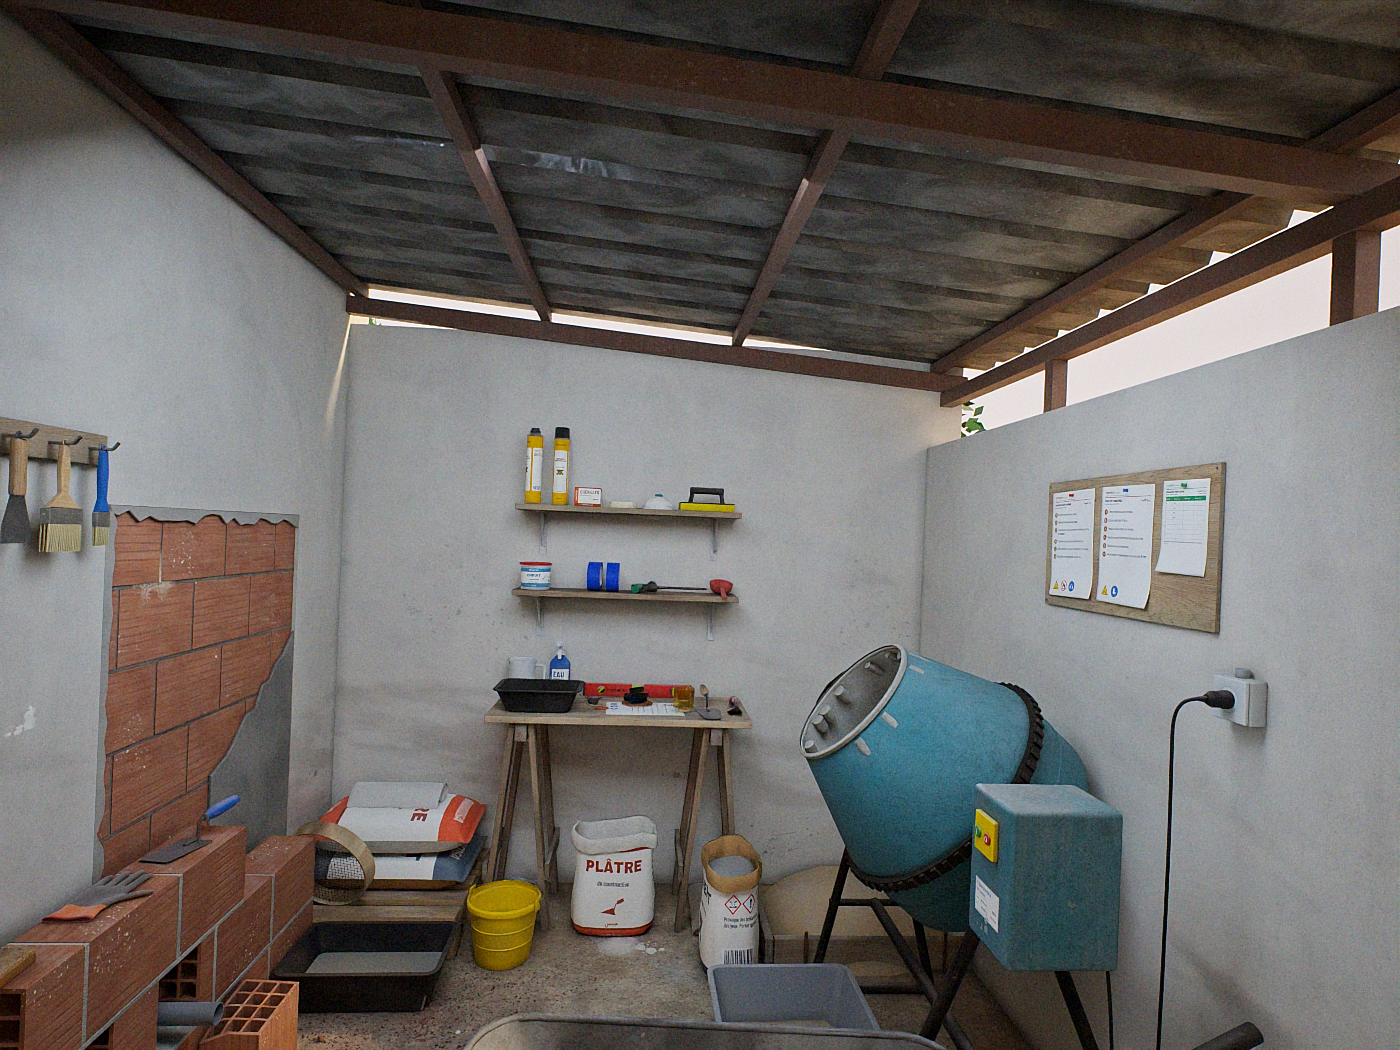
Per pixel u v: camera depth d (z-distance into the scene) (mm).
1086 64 1307
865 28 1281
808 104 1327
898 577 3346
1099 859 1435
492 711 2863
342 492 3171
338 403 3094
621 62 1305
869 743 1874
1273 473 1492
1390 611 1248
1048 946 1428
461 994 2446
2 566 1504
